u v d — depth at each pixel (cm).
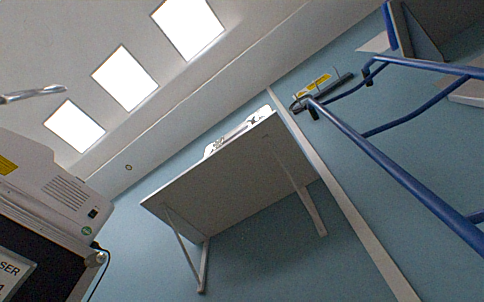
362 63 130.9
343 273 53.5
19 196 61.4
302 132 115.1
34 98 258.5
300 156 76.9
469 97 63.2
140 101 265.7
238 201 86.6
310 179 82.5
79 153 299.9
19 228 53.6
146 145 254.6
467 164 54.3
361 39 160.6
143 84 255.6
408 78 93.6
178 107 232.8
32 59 236.8
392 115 83.2
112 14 219.3
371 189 65.7
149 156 262.5
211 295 73.4
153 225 145.3
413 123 74.1
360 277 50.7
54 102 262.1
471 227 27.4
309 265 60.3
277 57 211.7
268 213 85.9
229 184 81.9
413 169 62.1
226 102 232.6
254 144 73.5
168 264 101.9
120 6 216.2
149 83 255.4
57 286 53.7
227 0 218.0
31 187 65.1
